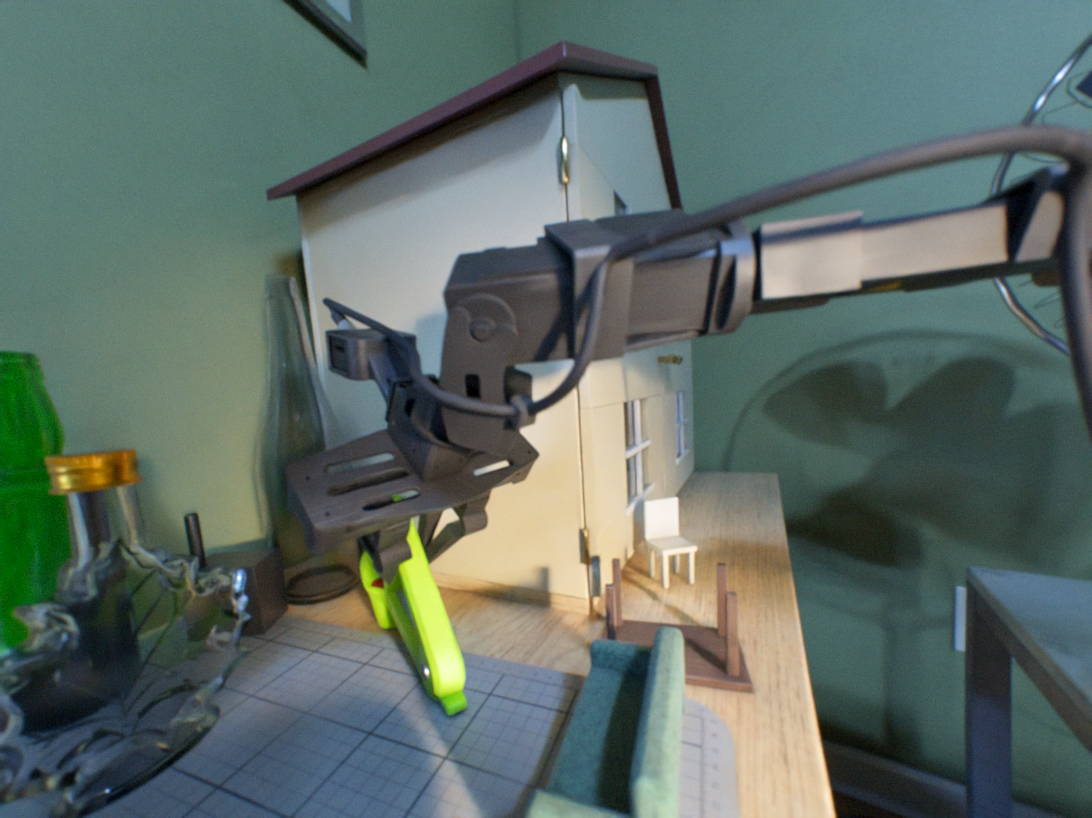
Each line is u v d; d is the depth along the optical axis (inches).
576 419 13.37
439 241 14.82
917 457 30.17
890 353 30.02
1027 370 27.30
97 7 15.09
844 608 33.54
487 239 13.92
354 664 12.22
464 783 8.22
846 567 33.07
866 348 30.58
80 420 14.32
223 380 17.94
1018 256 6.12
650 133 22.08
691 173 34.15
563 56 11.04
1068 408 26.83
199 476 17.19
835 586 33.59
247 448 18.78
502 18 37.23
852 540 32.63
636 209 17.96
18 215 13.37
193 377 17.01
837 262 6.27
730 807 7.46
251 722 10.29
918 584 31.21
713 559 17.79
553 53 11.14
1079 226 5.87
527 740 9.11
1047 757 29.78
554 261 6.53
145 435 15.72
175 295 16.52
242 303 18.60
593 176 13.38
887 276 6.34
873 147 29.05
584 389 13.14
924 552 30.78
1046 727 29.54
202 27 17.62
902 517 31.04
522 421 7.44
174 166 16.60
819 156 30.35
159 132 16.26
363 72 24.32
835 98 29.61
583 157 12.63
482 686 10.91
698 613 13.75
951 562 30.21
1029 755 30.14
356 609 15.71
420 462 9.39
